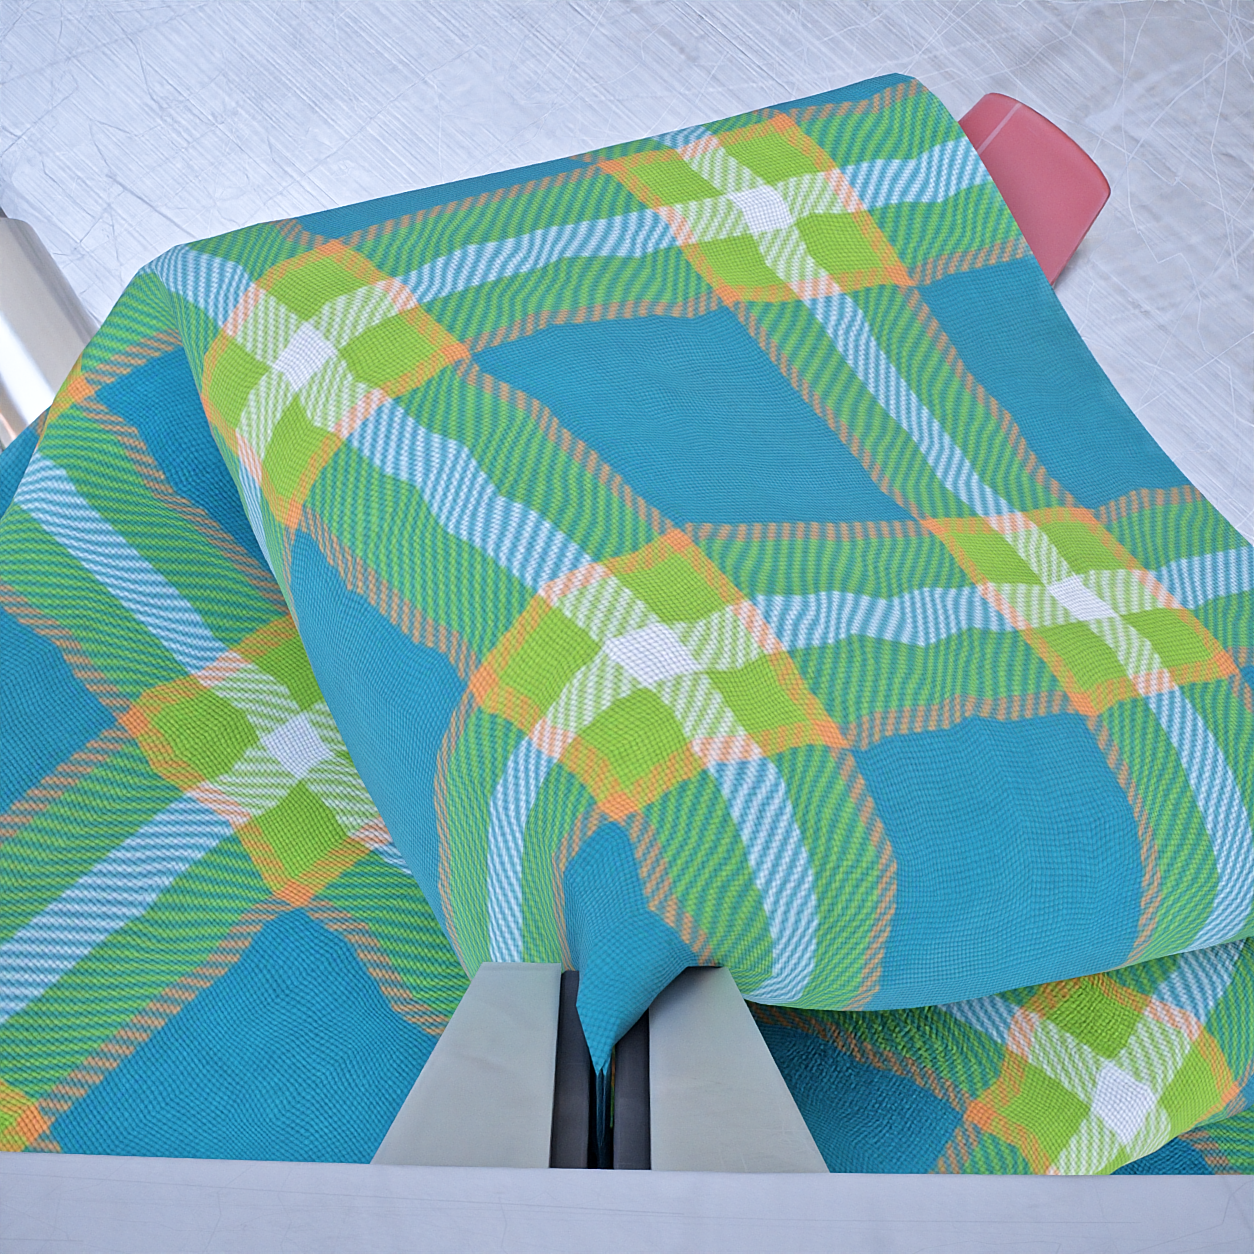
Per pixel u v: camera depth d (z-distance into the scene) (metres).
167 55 0.274
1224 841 0.210
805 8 0.273
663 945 0.166
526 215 0.234
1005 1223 0.104
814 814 0.181
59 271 0.257
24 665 0.225
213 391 0.223
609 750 0.178
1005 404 0.240
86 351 0.241
